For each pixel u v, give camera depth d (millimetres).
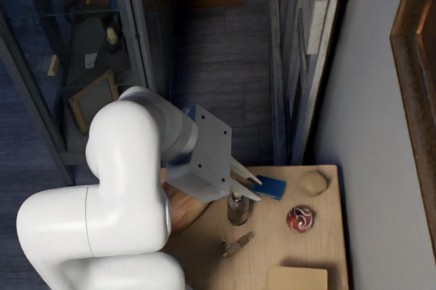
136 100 613
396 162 791
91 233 598
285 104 1854
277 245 1063
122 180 579
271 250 1061
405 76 661
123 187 581
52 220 603
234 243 1065
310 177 1068
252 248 1070
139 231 590
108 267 783
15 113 2433
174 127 808
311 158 1588
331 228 1058
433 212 570
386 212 841
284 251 1056
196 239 1099
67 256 624
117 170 578
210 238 1094
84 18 1801
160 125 603
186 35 2445
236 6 2464
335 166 1112
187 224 1067
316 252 1044
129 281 771
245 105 2235
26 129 2384
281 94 1859
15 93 2481
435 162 583
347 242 1115
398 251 783
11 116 2430
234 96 2263
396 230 792
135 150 574
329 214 1071
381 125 867
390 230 821
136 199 583
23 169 2298
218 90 2290
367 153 954
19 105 2448
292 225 1030
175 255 1092
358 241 1021
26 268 2103
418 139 616
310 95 1283
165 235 604
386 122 840
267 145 2140
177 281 775
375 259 904
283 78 1872
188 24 2470
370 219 935
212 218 1111
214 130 890
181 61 2389
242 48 2359
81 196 607
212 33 2423
